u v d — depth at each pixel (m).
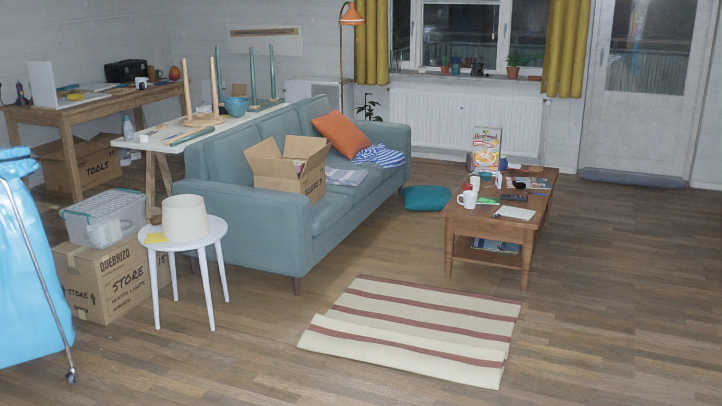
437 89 5.727
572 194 4.978
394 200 4.895
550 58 4.984
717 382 2.670
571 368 2.798
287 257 3.331
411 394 2.646
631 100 5.295
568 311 3.271
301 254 3.313
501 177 3.810
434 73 5.692
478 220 3.420
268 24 6.195
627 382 2.691
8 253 2.561
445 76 5.548
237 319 3.239
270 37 6.211
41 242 2.628
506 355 2.888
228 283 3.617
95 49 5.778
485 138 4.010
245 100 4.424
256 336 3.085
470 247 3.710
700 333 3.042
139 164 5.908
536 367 2.811
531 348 2.955
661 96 5.188
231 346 3.003
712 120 4.891
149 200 4.058
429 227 4.373
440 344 2.895
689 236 4.163
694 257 3.856
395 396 2.635
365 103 5.677
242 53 6.402
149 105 6.499
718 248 3.975
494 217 3.404
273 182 3.456
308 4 5.952
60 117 4.665
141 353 2.949
